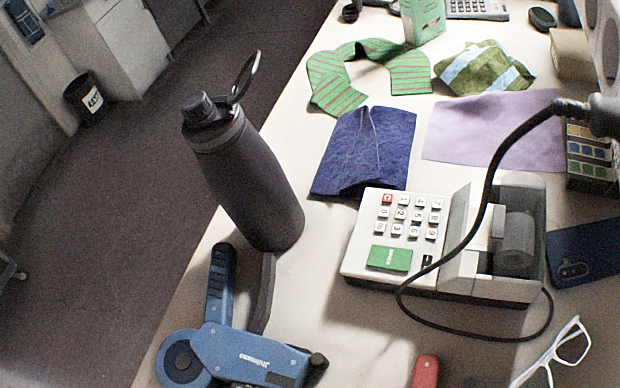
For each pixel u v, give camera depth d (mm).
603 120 128
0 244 2259
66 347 1598
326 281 506
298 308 494
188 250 1756
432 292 428
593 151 460
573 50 559
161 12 2627
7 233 2266
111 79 2582
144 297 1664
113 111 2729
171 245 1800
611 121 127
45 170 2589
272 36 2673
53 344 1626
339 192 574
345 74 738
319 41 839
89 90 2518
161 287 1673
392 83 689
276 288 519
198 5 2985
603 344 339
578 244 415
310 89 743
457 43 719
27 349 1645
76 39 2312
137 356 1490
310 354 453
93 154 2471
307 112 706
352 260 465
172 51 3012
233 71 2529
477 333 409
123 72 2462
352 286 492
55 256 1995
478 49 614
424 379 377
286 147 668
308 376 429
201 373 430
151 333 1543
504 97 573
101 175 2296
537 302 404
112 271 1806
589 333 355
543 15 674
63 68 2536
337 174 580
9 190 2307
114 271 1802
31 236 2181
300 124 692
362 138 602
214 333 456
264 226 499
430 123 612
